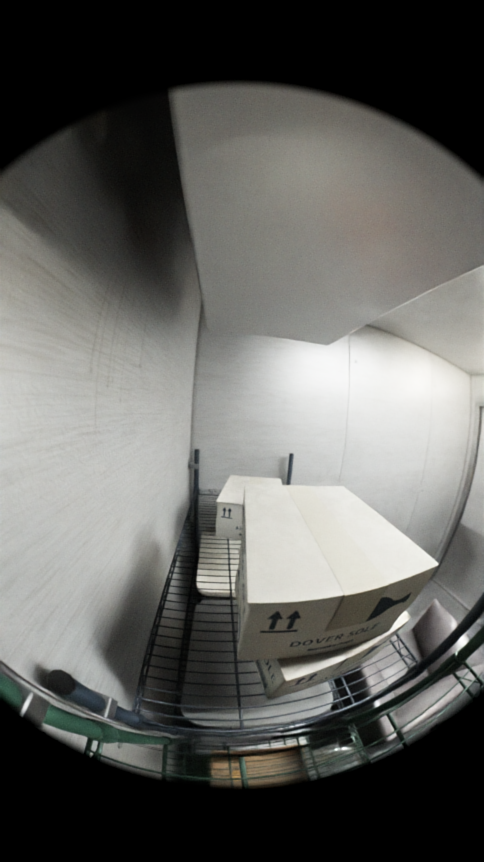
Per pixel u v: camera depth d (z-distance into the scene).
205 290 0.314
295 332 0.490
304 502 0.318
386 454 1.131
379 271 0.185
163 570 0.504
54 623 0.084
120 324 0.245
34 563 0.094
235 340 0.994
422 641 0.406
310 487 0.390
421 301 0.587
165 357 0.497
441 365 1.098
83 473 0.195
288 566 0.167
